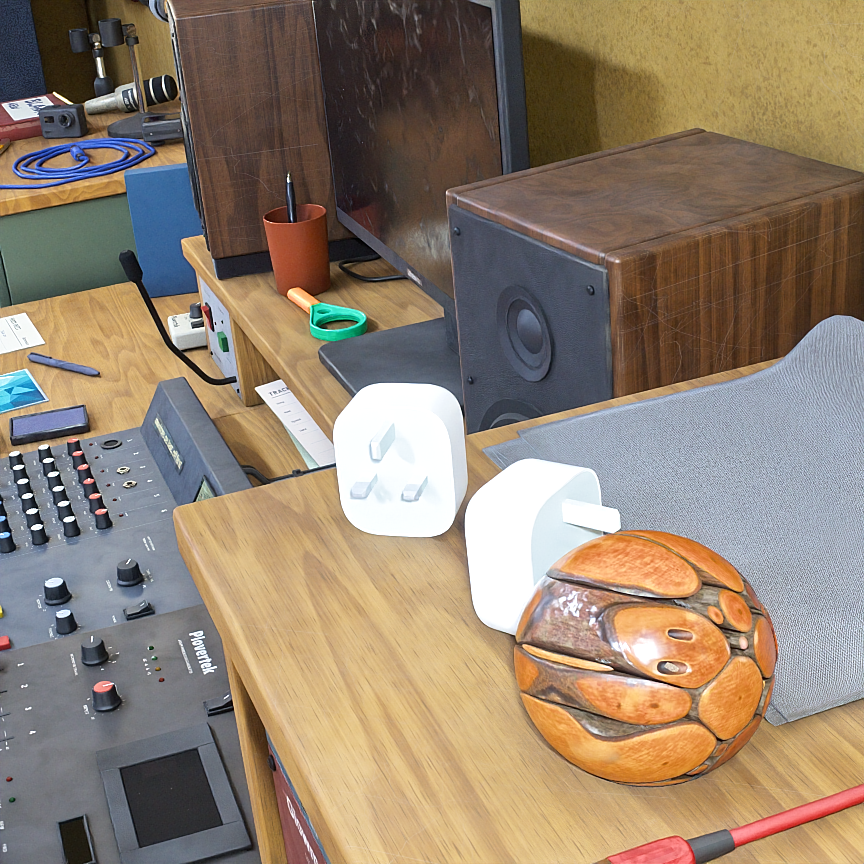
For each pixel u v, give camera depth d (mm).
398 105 1367
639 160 978
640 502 645
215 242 1774
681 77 1117
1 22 3403
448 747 516
